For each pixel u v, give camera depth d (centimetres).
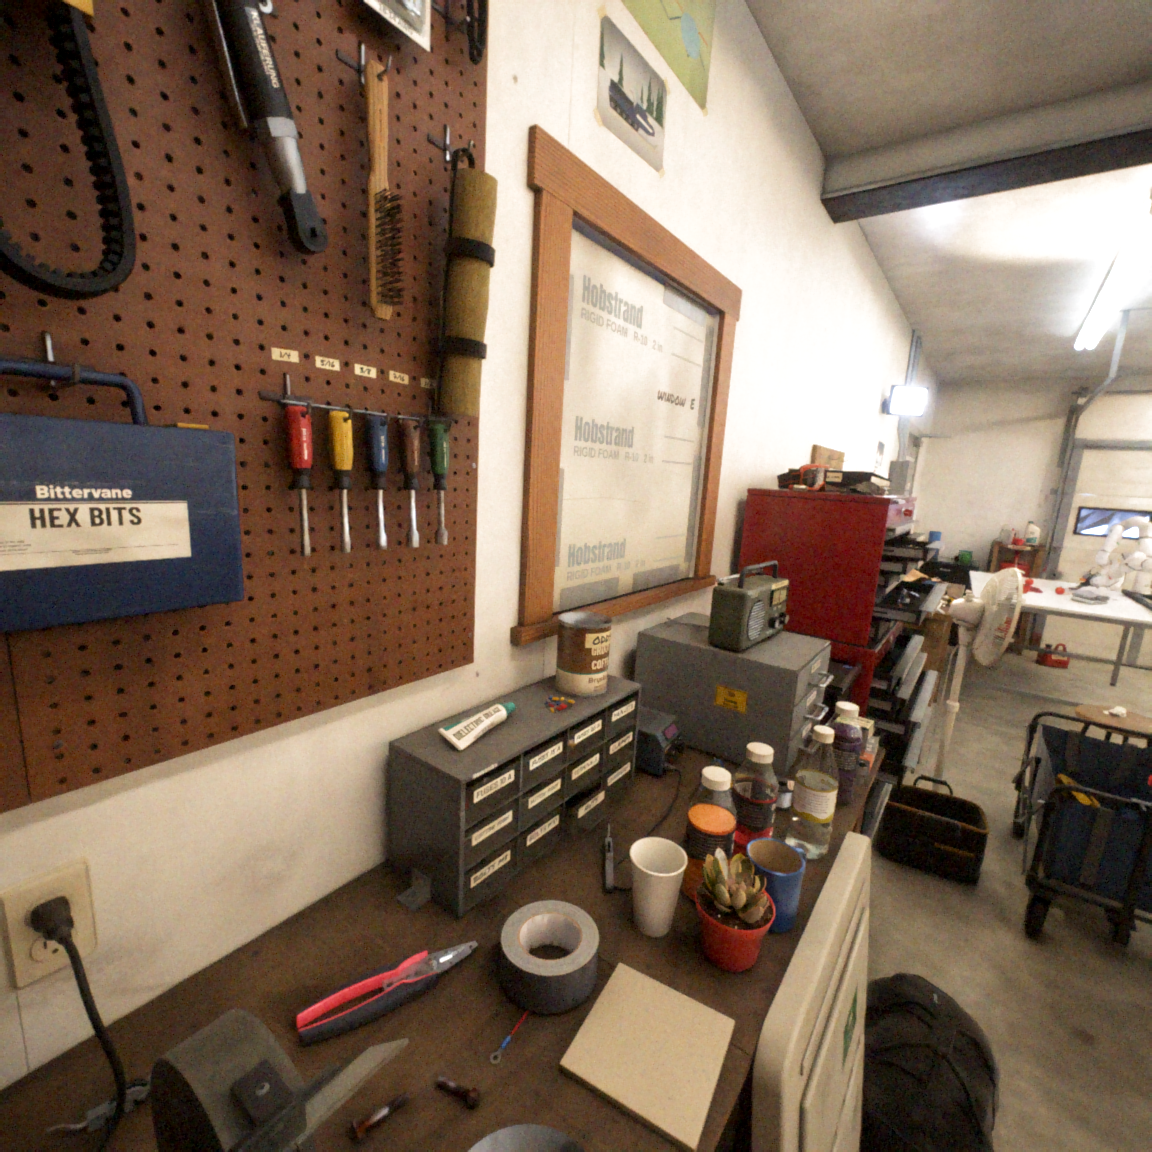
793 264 197.4
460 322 75.7
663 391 141.1
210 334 58.1
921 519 637.9
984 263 291.7
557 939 75.3
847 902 86.6
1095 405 542.3
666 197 126.2
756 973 73.5
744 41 143.6
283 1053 38.1
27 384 47.7
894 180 193.9
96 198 46.1
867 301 293.3
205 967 70.3
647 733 119.2
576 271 107.4
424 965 70.4
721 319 156.5
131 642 56.6
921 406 363.1
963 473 609.9
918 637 213.9
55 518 45.6
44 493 44.8
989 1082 129.5
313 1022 63.7
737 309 161.6
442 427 79.2
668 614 161.1
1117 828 186.3
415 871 83.6
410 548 82.2
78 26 42.2
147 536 50.7
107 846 59.8
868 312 298.9
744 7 140.9
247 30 52.0
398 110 70.2
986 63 156.5
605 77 103.4
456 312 75.5
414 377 78.6
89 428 46.5
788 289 197.3
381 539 73.9
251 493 63.5
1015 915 213.0
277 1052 38.1
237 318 59.9
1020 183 189.6
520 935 71.6
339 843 83.4
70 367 46.8
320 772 79.0
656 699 137.2
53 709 52.6
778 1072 62.2
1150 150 167.8
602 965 73.3
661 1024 65.0
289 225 59.4
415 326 77.0
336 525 72.3
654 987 69.6
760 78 154.1
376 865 89.7
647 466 140.6
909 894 220.7
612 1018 65.3
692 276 137.7
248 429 62.2
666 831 101.7
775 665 119.0
